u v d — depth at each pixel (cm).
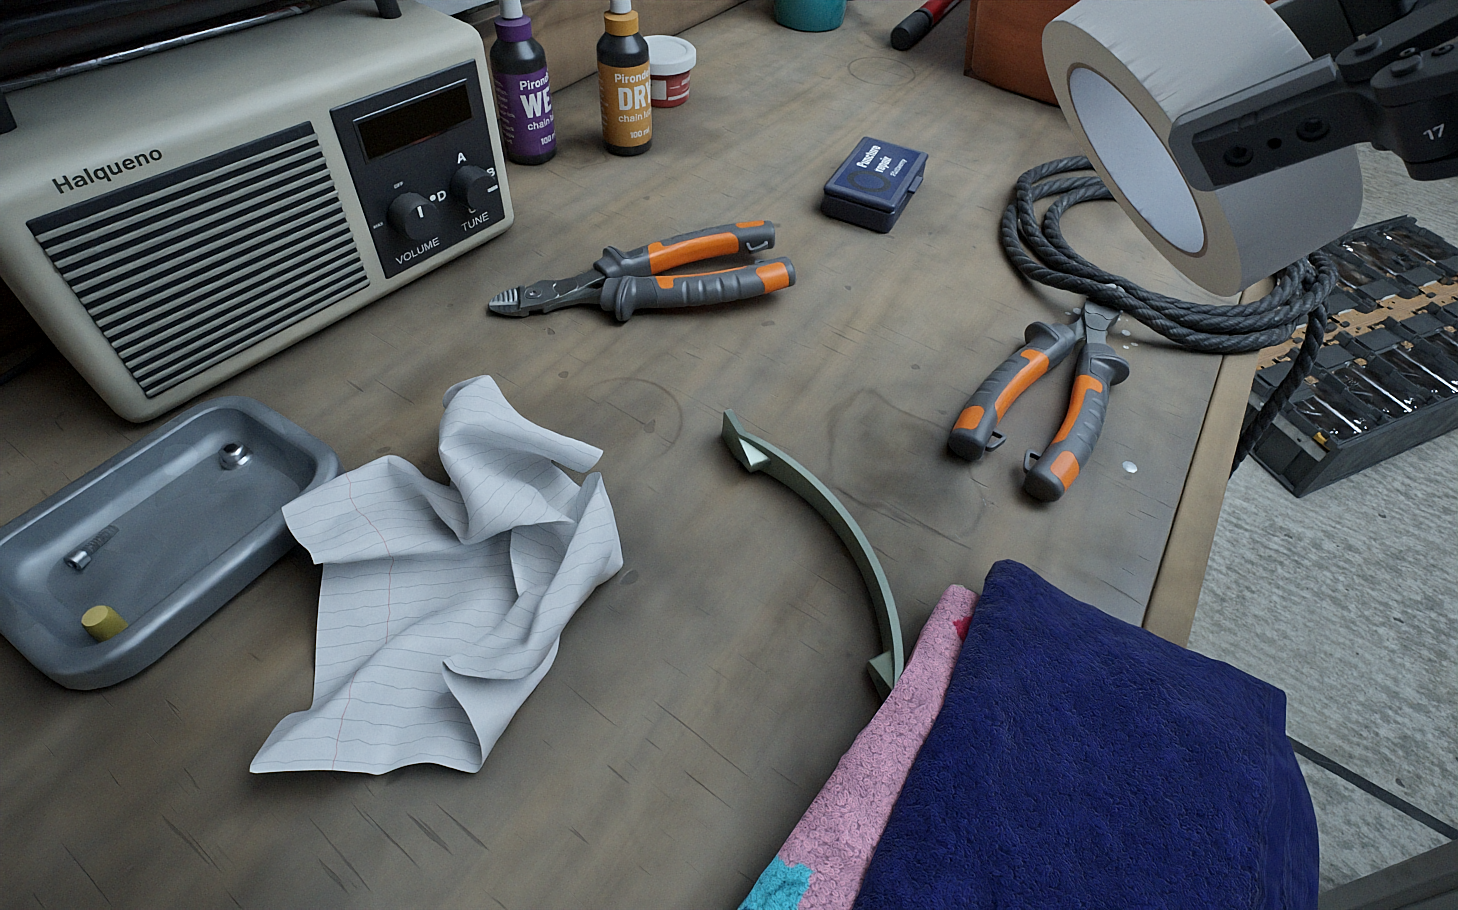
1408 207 241.2
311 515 32.9
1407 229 205.9
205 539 35.2
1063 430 41.2
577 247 53.5
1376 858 108.3
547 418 42.1
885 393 44.9
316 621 33.1
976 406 42.1
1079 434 40.8
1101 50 23.1
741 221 57.0
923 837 25.7
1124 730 28.6
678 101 69.5
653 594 34.9
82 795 27.9
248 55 39.5
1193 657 31.9
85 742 29.2
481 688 29.2
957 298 51.8
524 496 32.9
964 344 48.4
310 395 42.3
